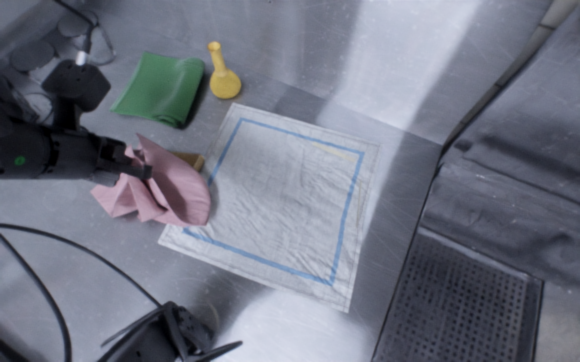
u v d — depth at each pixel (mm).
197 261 464
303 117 584
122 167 324
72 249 472
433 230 605
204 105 597
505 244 590
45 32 685
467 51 408
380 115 577
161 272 456
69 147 285
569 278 561
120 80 626
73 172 300
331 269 457
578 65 346
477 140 492
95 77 295
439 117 531
